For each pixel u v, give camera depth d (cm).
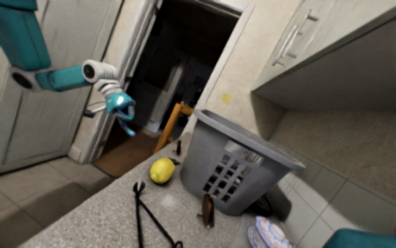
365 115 42.5
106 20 104.4
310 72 37.8
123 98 36.7
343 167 40.9
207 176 38.7
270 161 33.4
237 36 94.9
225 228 35.4
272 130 96.0
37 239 18.4
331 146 48.1
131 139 221.3
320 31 35.2
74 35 91.4
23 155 98.4
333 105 50.7
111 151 170.1
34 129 96.8
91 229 22.1
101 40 108.3
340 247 23.6
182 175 44.8
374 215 29.5
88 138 127.4
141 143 224.5
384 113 38.0
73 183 110.8
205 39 258.5
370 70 27.3
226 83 100.0
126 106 38.0
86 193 108.3
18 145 92.8
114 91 36.9
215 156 36.7
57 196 96.9
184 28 260.8
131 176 36.8
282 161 31.0
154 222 28.1
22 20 33.2
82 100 118.2
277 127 93.8
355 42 23.2
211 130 35.6
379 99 34.6
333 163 44.4
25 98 84.4
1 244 66.6
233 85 99.1
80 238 20.5
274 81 56.2
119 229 24.0
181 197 38.3
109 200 27.9
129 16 111.9
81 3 86.7
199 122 39.1
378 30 19.8
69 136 123.6
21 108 85.0
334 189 39.6
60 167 118.4
